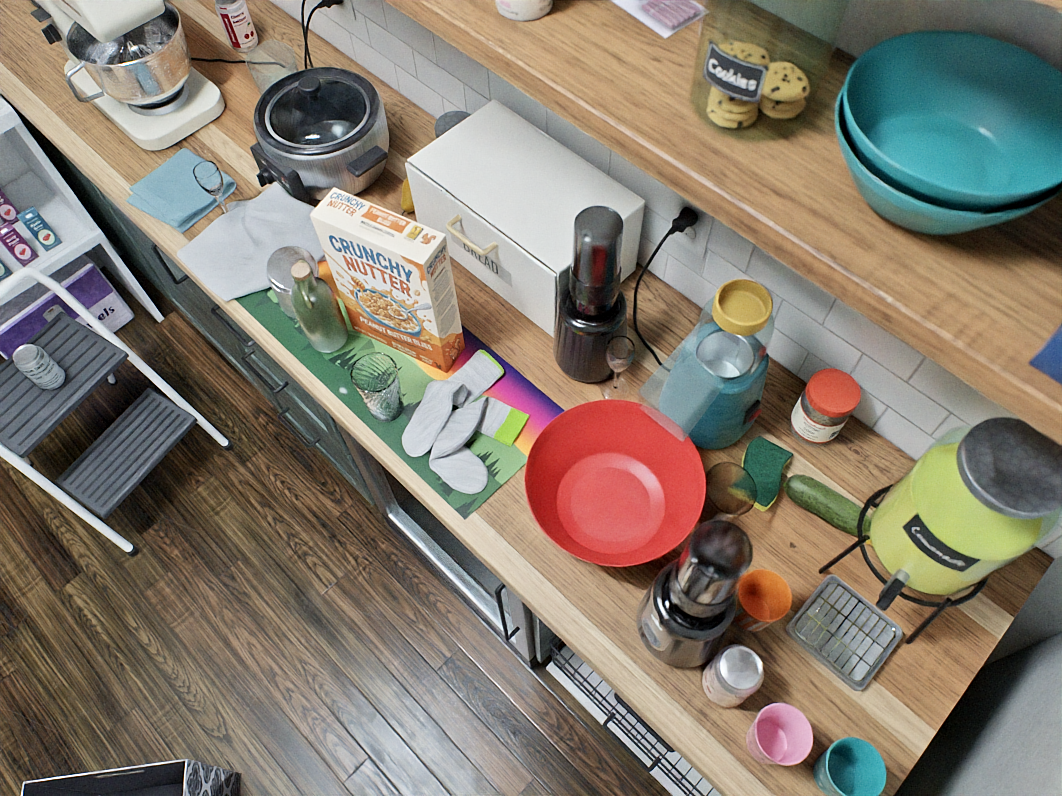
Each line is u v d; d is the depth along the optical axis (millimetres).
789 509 1287
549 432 1249
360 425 1375
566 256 1308
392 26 1627
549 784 1917
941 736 1506
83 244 2205
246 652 2081
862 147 729
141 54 1734
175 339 2570
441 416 1352
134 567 2198
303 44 1876
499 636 2059
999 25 806
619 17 980
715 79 824
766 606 1207
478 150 1430
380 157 1535
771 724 1125
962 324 749
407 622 2113
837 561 1179
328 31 1843
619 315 1284
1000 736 1251
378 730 1982
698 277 1430
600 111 899
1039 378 719
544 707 2003
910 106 826
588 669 1933
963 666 1163
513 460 1334
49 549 2228
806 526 1272
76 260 2376
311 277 1294
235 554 2212
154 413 2167
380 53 1734
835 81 917
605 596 1222
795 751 1069
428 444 1333
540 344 1451
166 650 2086
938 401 1199
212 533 2243
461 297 1506
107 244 2284
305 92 1491
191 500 2294
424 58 1618
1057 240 797
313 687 2035
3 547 2232
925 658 1170
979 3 806
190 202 1608
